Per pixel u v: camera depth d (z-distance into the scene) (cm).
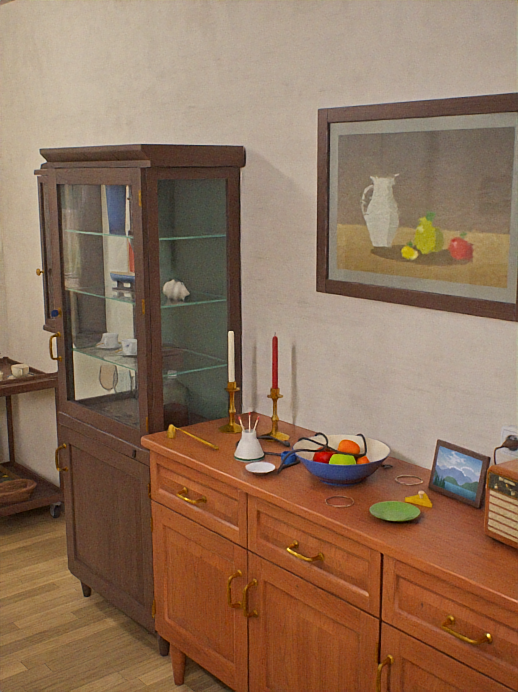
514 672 176.6
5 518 438.8
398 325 252.6
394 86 242.2
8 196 450.8
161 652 313.2
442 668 191.7
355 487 233.7
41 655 314.4
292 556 228.8
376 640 207.1
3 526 428.9
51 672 303.7
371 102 249.5
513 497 191.0
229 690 292.8
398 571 198.4
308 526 221.3
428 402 247.5
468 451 222.0
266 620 242.1
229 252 300.9
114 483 314.8
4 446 482.8
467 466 221.8
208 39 304.2
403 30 237.2
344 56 255.3
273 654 240.4
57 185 319.9
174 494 271.4
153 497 280.1
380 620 205.8
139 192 275.0
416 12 233.0
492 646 180.2
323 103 264.5
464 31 222.1
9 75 431.2
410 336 249.6
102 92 364.3
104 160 293.3
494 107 215.3
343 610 215.0
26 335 455.9
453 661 188.9
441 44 228.1
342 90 257.7
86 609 347.3
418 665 197.4
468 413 237.0
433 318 242.1
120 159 284.8
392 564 199.6
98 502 326.6
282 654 237.2
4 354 474.5
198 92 312.7
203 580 263.5
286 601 233.3
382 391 261.0
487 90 219.0
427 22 230.6
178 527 270.6
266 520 235.5
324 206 266.6
